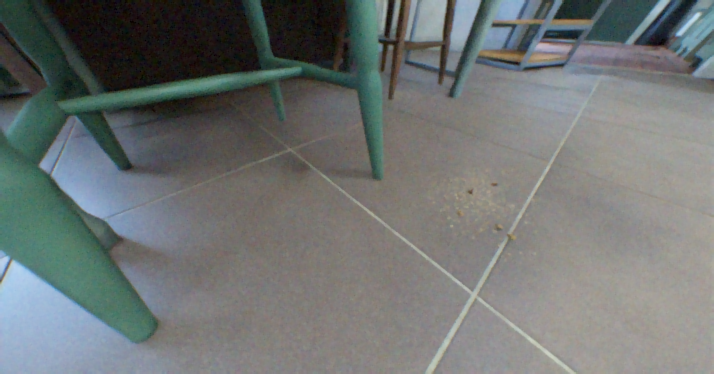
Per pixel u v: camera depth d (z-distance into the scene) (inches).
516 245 11.16
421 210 13.17
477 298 9.09
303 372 7.11
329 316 8.45
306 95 32.80
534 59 48.28
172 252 10.72
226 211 13.01
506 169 16.84
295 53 42.46
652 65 56.93
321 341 7.79
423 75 45.04
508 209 13.28
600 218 12.72
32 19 10.00
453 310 8.65
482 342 7.80
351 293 9.16
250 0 15.23
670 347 7.71
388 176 16.00
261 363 7.29
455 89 31.18
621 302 8.93
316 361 7.34
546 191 14.70
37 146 5.97
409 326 8.19
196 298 8.96
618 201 13.93
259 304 8.79
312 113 26.58
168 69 30.98
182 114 26.09
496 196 14.25
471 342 7.80
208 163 17.30
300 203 13.61
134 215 12.71
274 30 37.61
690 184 15.43
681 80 42.62
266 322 8.27
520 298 9.04
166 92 10.33
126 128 22.66
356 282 9.55
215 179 15.59
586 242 11.34
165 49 29.65
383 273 9.89
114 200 13.74
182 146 19.56
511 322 8.38
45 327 8.10
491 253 10.77
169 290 9.22
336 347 7.65
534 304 8.85
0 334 7.91
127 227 11.98
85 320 8.29
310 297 9.02
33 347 7.61
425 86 37.62
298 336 7.91
